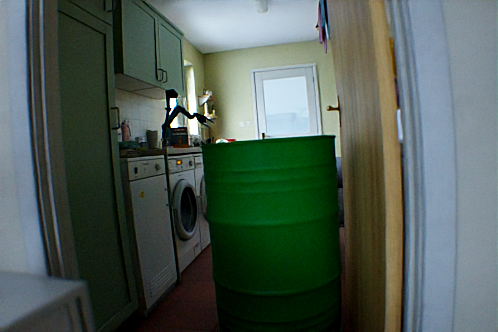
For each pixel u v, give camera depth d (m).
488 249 0.590
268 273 1.164
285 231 1.152
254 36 4.422
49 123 0.799
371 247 0.913
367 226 0.969
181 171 2.426
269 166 1.141
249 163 1.154
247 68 4.950
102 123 1.373
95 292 1.220
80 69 1.228
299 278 1.168
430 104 0.582
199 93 4.767
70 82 1.166
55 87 0.840
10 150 0.783
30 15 0.749
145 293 1.597
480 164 0.585
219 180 1.229
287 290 1.162
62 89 1.121
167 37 2.871
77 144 1.198
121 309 1.384
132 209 1.565
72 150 1.166
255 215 1.161
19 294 0.357
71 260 0.858
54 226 0.803
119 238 1.442
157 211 1.832
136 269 1.582
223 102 5.050
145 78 2.401
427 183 0.592
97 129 1.335
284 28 4.168
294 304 1.169
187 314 1.637
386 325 0.738
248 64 4.943
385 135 0.714
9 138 0.782
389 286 0.732
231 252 1.223
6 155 0.787
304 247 1.169
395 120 0.708
